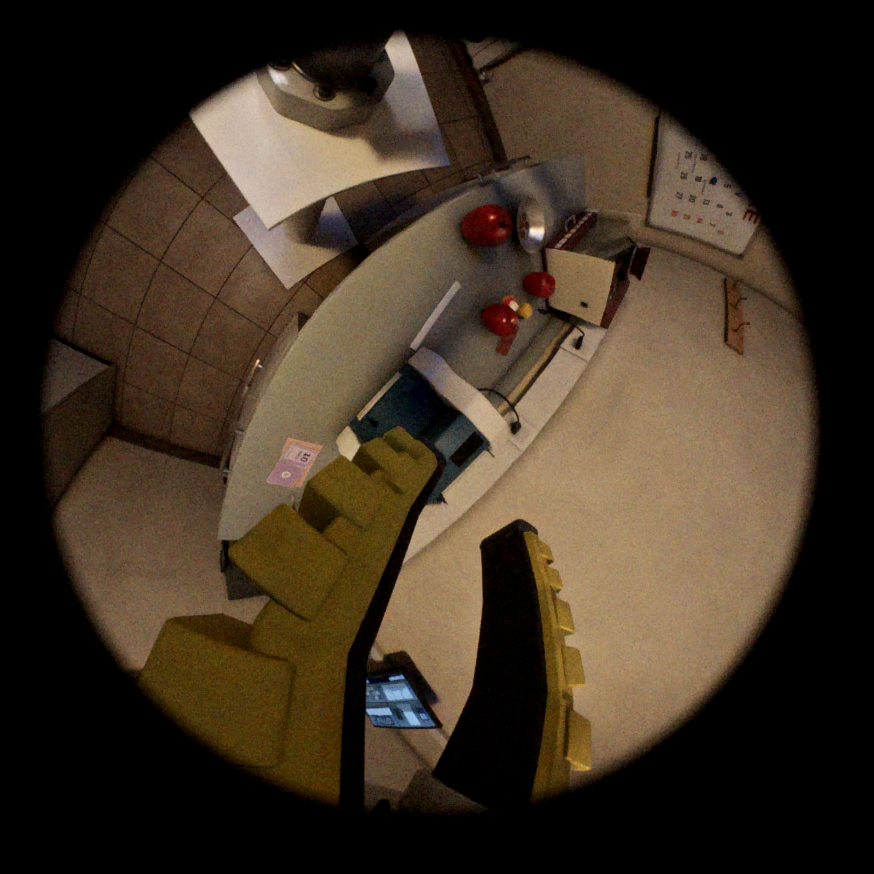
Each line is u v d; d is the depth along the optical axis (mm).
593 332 470
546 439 509
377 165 115
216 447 770
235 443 451
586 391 482
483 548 60
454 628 407
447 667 340
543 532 422
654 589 182
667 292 336
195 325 413
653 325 373
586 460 427
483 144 431
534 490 479
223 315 493
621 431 389
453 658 352
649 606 168
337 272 736
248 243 382
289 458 306
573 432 471
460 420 308
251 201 75
